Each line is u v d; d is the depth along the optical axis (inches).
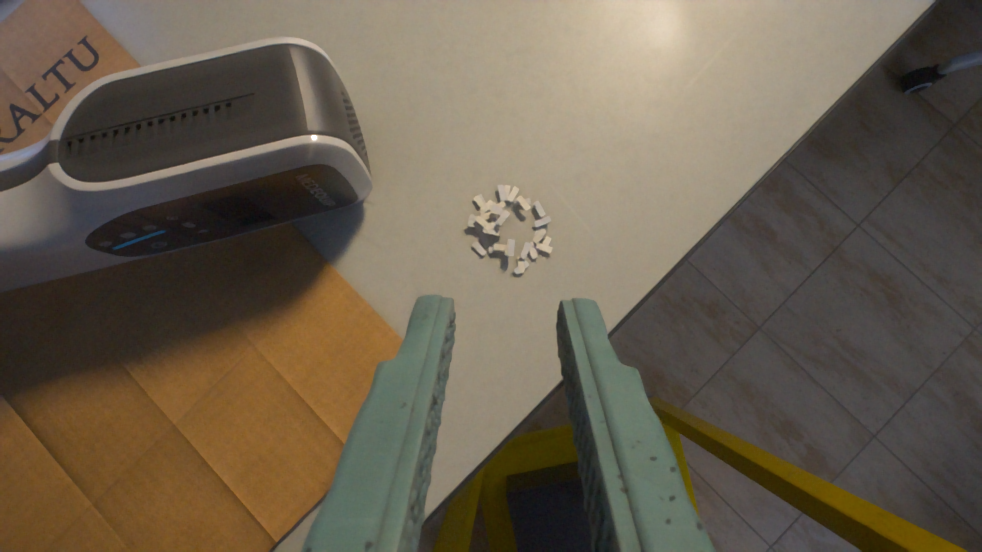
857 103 44.58
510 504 32.62
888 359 42.14
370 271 8.64
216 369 8.40
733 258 43.55
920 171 43.72
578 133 8.75
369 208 8.76
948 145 43.86
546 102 8.84
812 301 42.90
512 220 8.63
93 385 8.45
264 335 8.43
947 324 42.26
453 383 8.38
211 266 8.59
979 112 44.07
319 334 8.40
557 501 32.52
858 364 42.20
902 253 43.03
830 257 43.24
